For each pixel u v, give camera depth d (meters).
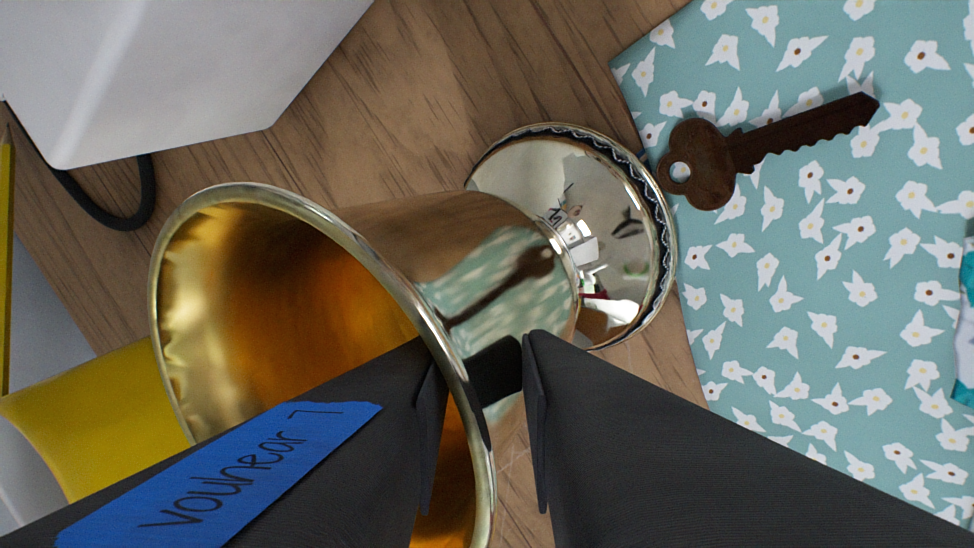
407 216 0.124
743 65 0.160
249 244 0.130
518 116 0.198
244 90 0.204
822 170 0.159
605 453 0.059
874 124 0.150
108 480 0.258
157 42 0.155
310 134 0.246
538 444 0.082
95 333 0.400
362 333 0.173
